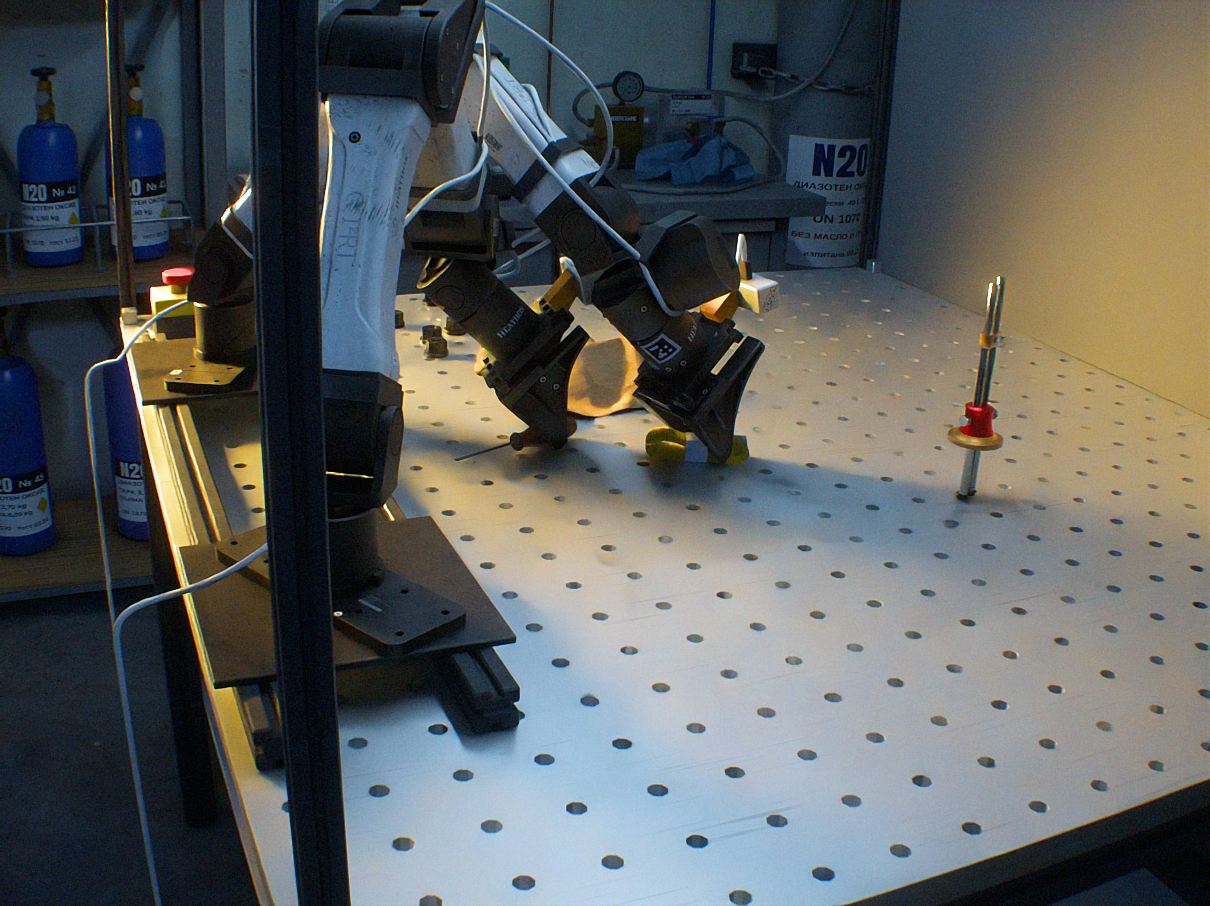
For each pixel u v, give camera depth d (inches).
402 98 33.60
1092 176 60.91
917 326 67.43
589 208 41.75
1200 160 54.36
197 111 98.56
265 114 15.82
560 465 47.45
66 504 104.23
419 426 50.52
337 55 33.79
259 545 36.15
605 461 48.00
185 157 99.52
